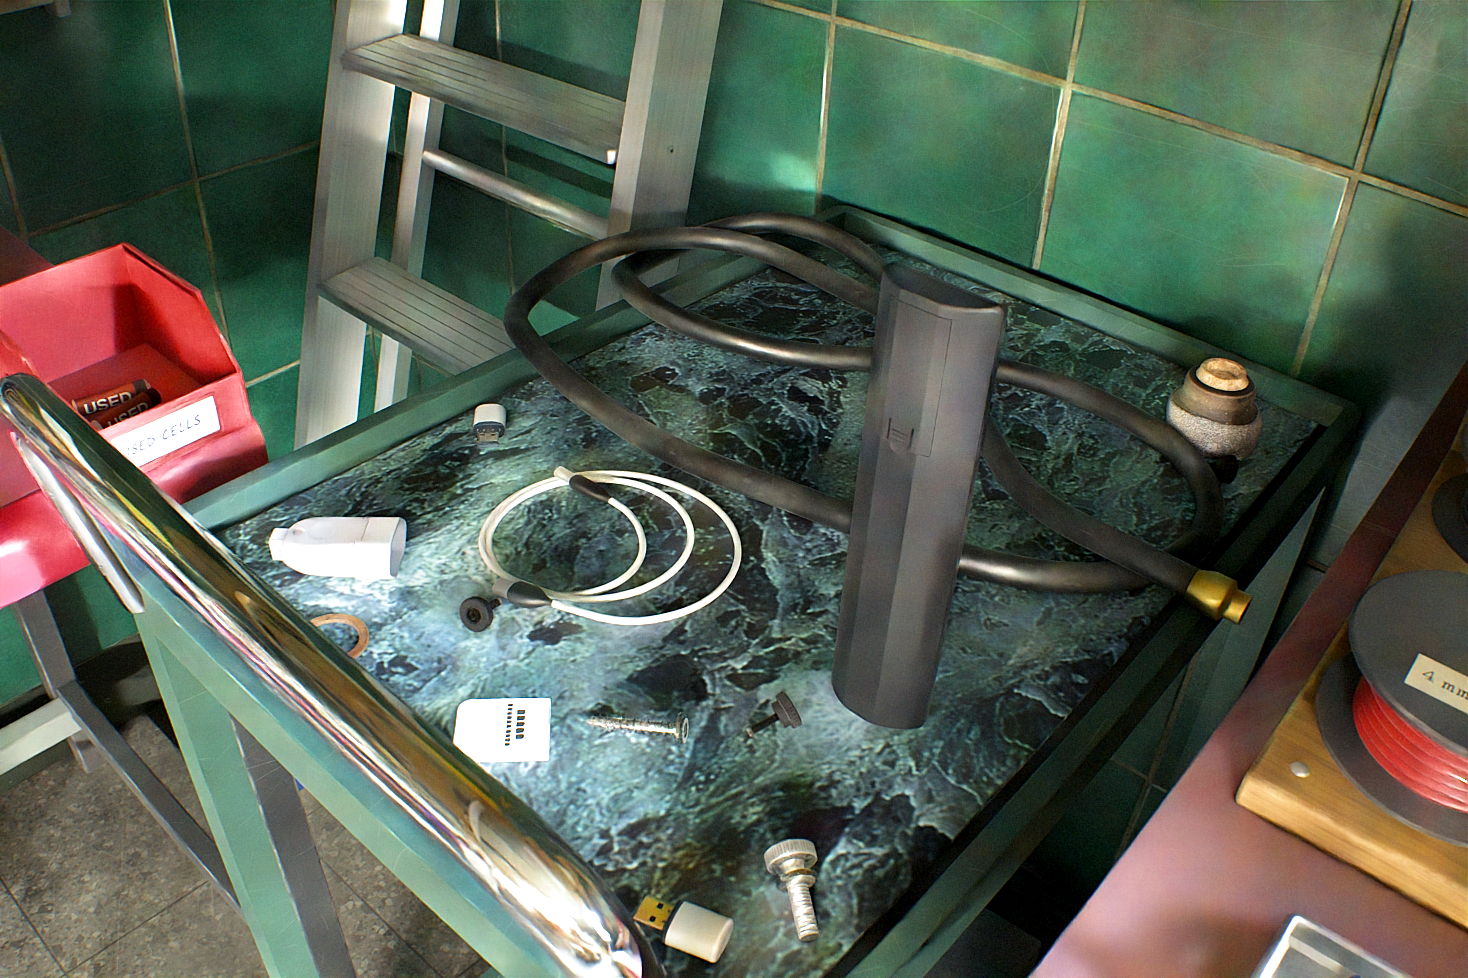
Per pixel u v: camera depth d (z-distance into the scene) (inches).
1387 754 15.22
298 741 18.80
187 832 47.08
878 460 17.79
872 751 19.95
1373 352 28.86
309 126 53.79
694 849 18.16
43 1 41.17
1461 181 25.75
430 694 20.47
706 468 25.49
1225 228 30.17
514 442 26.74
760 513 25.09
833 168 37.77
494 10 45.06
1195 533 24.19
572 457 26.38
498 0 44.78
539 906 11.21
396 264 46.57
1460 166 25.63
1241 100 28.43
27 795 54.82
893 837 18.51
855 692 20.35
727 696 20.83
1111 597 23.41
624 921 11.63
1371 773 15.31
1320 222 28.43
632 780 19.20
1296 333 30.06
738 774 19.42
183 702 24.20
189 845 46.57
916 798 19.17
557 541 24.02
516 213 49.49
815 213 39.15
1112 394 28.56
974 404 16.65
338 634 21.51
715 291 33.42
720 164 40.85
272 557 23.13
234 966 48.56
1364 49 25.96
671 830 18.43
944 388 16.52
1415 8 24.84
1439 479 21.65
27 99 43.35
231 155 51.35
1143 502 26.05
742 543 24.26
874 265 33.22
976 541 24.67
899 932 16.55
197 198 51.00
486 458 26.20
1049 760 19.28
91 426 16.62
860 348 29.63
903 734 20.29
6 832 52.93
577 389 27.26
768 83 37.99
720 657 21.60
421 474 25.61
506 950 16.48
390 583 22.73
